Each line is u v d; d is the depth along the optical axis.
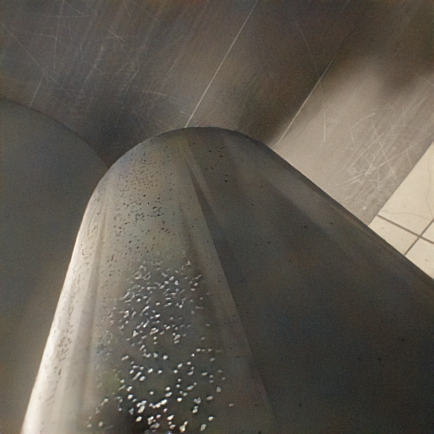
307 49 0.431
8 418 0.278
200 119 0.455
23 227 0.360
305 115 0.454
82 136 0.461
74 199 0.411
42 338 0.321
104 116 0.454
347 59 0.434
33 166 0.403
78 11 0.418
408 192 1.438
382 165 0.473
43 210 0.381
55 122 0.453
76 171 0.432
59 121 0.456
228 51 0.431
